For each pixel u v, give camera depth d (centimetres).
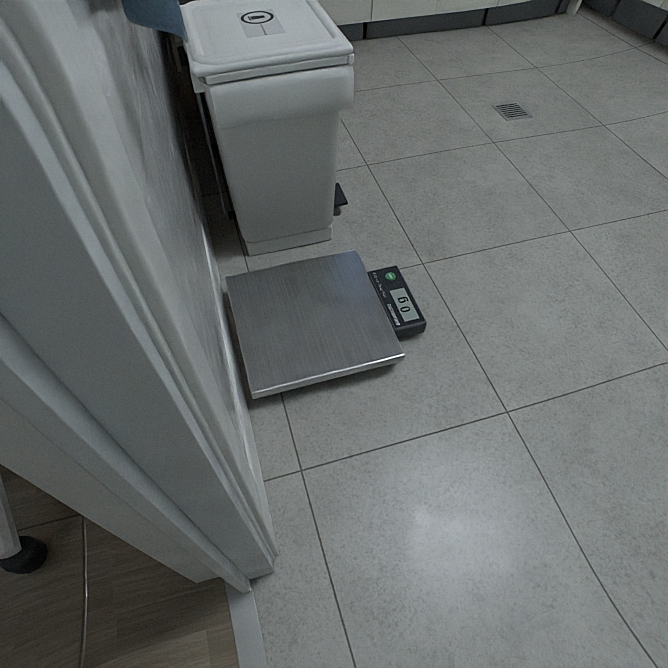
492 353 96.2
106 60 28.4
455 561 73.6
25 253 15.6
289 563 73.8
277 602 70.6
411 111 149.9
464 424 87.2
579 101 154.2
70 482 33.3
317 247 114.7
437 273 109.2
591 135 142.3
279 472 82.4
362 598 70.7
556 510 77.8
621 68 166.5
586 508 77.8
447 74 164.6
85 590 71.4
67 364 20.7
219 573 54.8
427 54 174.0
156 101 60.8
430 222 119.4
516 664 65.4
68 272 16.7
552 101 154.1
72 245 15.9
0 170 13.1
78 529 76.8
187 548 42.5
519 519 77.1
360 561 73.9
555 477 81.1
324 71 79.7
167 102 86.0
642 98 154.4
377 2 165.8
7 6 12.3
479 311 102.6
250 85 78.1
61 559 74.1
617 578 71.6
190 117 149.6
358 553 74.6
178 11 28.6
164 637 67.8
